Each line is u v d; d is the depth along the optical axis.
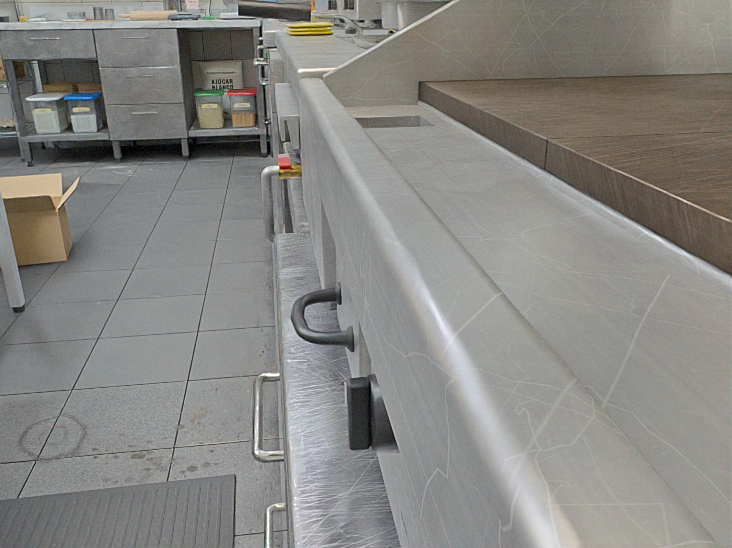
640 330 0.173
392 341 0.161
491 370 0.107
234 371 1.841
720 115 0.380
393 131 0.461
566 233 0.248
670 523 0.075
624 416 0.137
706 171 0.252
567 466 0.085
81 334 2.065
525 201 0.290
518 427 0.093
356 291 0.231
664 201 0.226
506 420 0.095
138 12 4.348
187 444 1.532
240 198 3.548
